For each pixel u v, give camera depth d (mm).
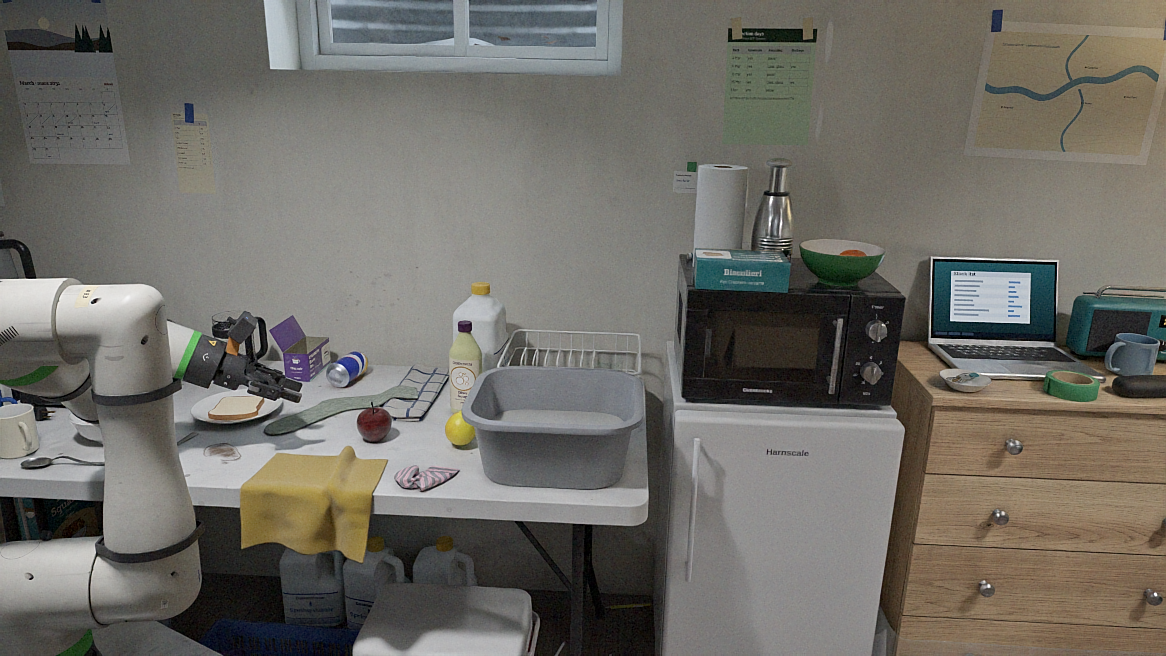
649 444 2299
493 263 2168
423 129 2074
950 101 1982
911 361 1975
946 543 1873
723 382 1720
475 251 2161
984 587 1869
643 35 1977
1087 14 1908
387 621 1793
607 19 2166
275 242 2185
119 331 1104
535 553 2425
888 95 1986
